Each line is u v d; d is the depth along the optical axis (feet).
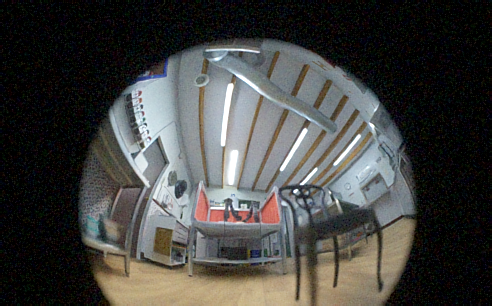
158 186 4.448
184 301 1.071
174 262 3.831
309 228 0.813
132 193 2.521
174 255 4.512
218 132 6.153
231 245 9.329
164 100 1.892
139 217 3.099
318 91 2.261
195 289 1.833
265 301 1.448
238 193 12.196
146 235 3.248
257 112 4.502
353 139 4.280
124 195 1.994
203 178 10.892
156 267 2.585
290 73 1.679
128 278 0.671
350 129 3.766
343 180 8.861
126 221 2.129
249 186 12.605
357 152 5.139
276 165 9.410
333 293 0.917
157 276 1.761
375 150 3.107
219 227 4.114
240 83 2.788
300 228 0.988
